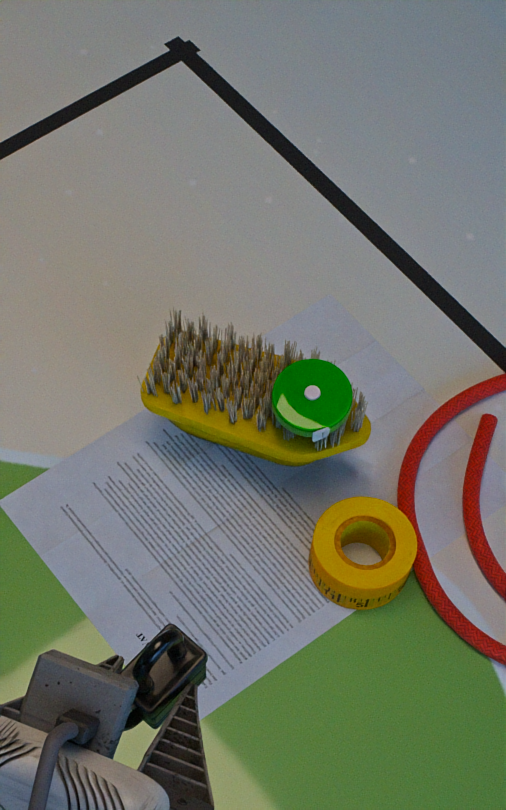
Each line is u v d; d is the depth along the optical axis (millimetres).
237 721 813
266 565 856
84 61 1039
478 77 1028
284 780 798
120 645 834
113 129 1009
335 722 812
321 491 878
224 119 1012
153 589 850
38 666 455
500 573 839
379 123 1009
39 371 919
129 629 839
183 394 831
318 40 1046
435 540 862
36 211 977
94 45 1046
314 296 942
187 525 868
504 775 797
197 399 828
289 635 836
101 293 946
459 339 926
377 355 921
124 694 450
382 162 993
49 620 842
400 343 925
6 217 975
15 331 933
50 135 1007
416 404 904
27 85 1029
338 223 969
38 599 848
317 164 993
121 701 451
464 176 987
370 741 807
